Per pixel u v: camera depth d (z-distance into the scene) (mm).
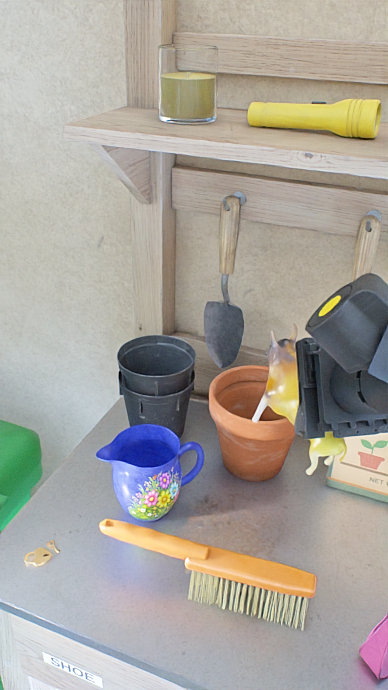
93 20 926
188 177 954
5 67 1022
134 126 760
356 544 837
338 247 947
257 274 1025
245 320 1078
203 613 738
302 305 1020
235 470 936
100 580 776
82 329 1241
